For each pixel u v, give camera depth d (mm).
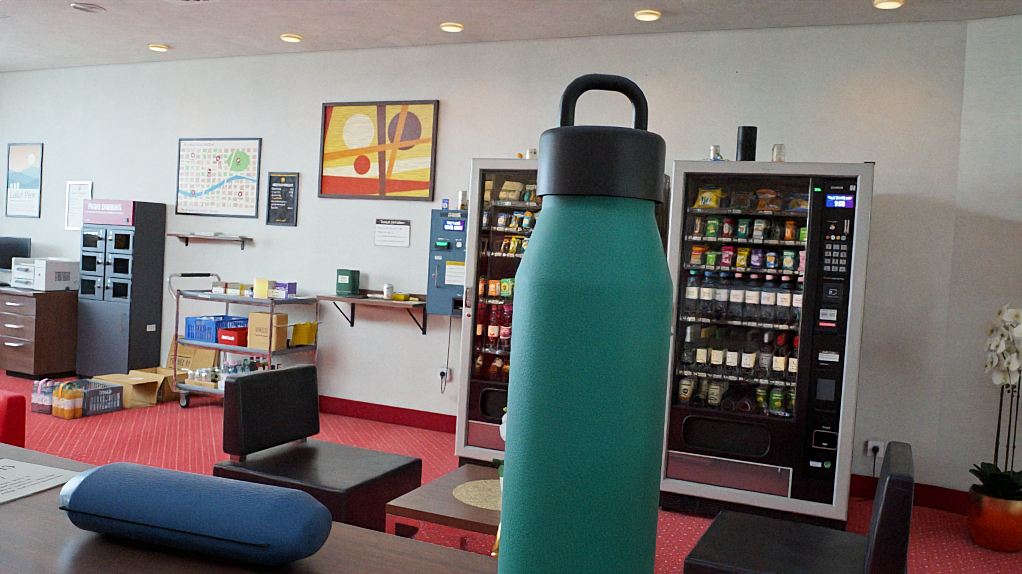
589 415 324
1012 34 4404
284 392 3439
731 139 5083
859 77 4782
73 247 7442
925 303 4657
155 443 5097
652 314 330
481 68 5764
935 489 4632
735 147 5074
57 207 7524
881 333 4752
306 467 3233
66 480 558
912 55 4665
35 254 7654
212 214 6747
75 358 7133
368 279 6159
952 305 4595
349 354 6236
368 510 3110
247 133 6608
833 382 3968
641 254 330
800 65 4913
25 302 6803
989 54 4479
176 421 5724
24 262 7127
